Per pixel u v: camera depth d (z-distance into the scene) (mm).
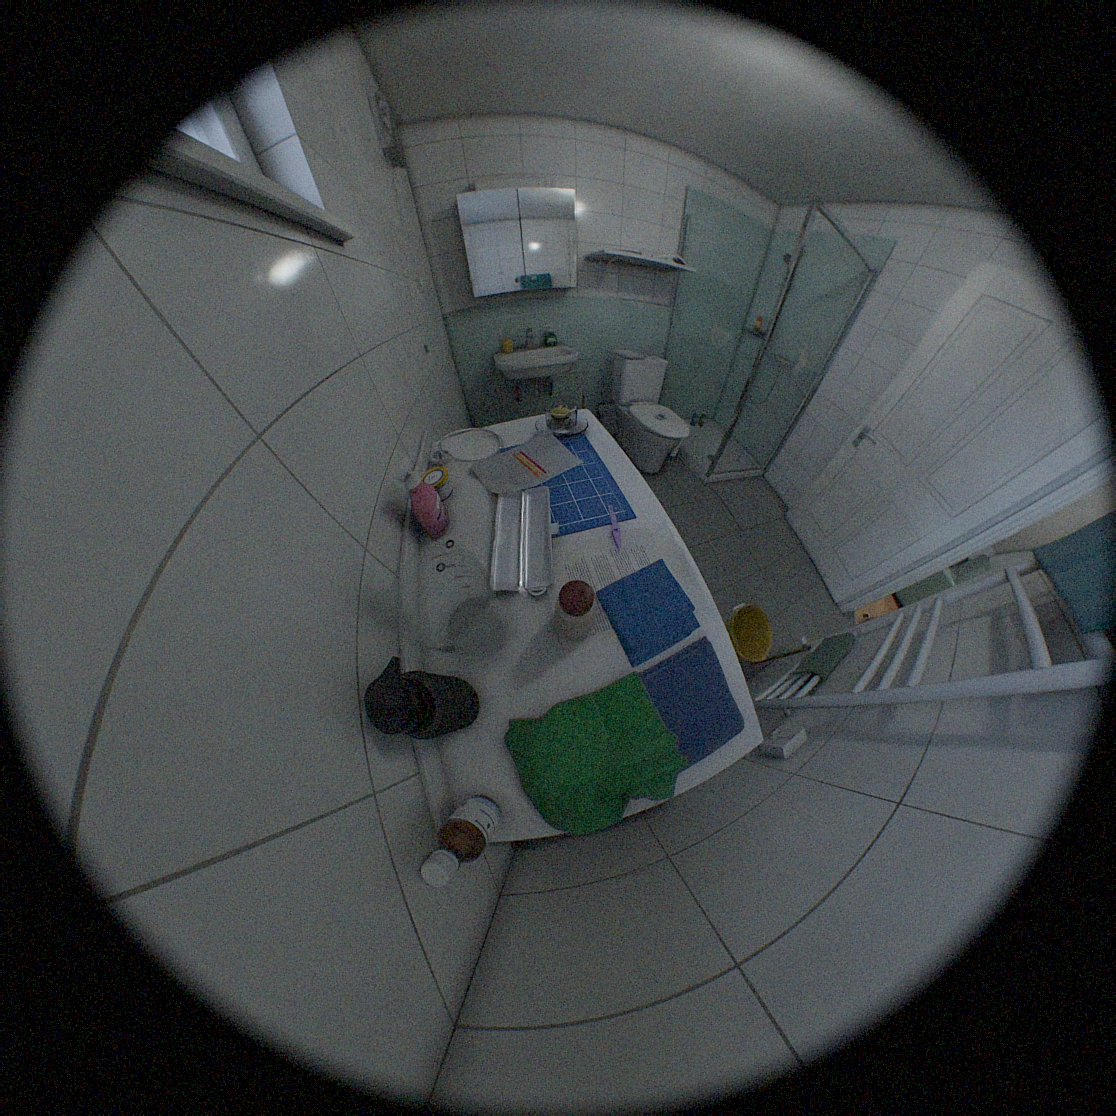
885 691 142
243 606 80
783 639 1023
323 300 125
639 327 1235
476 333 1099
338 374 196
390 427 375
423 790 186
